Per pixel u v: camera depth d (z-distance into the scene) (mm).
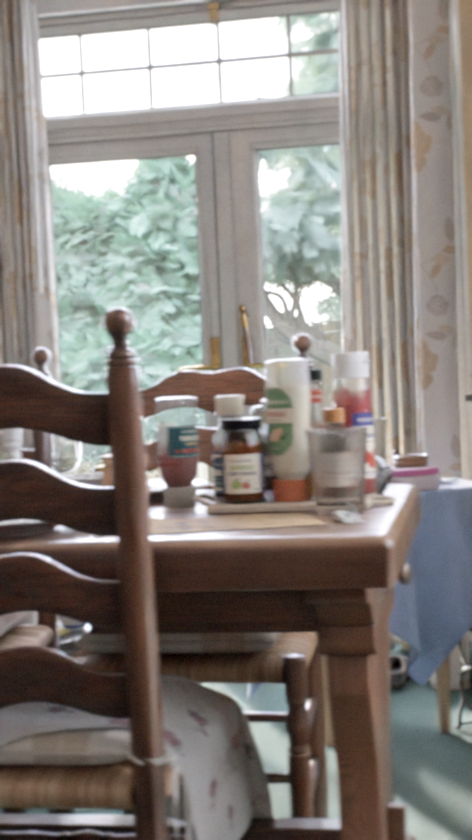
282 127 4762
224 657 2324
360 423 1977
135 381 1560
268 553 1608
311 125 4742
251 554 1612
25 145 4726
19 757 1658
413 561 3265
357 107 4504
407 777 3128
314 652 2598
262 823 2014
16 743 1660
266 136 4773
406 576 1952
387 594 2028
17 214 4718
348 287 4521
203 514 1934
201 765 1780
